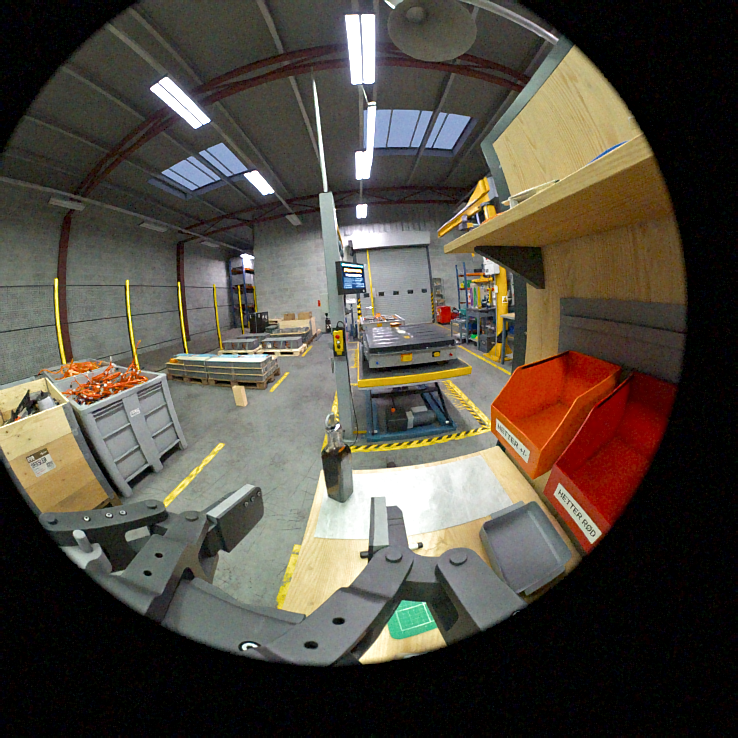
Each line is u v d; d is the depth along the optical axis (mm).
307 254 8935
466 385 2612
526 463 165
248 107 3073
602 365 155
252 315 7774
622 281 118
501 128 329
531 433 226
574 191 90
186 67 1474
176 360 3815
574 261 239
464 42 302
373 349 1855
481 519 248
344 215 8743
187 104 1725
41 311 2274
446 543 223
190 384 3552
